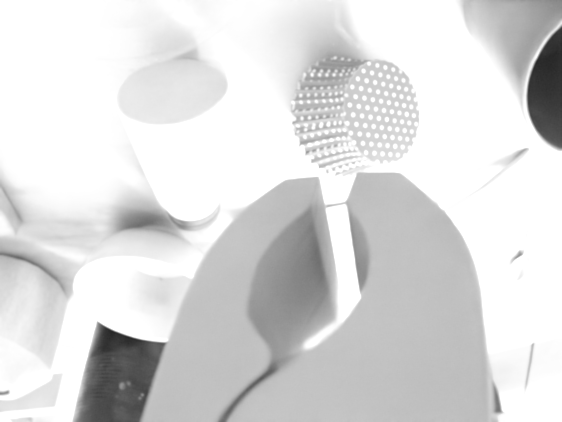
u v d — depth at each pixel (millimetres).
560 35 232
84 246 335
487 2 184
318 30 224
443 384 73
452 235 102
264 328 99
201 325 85
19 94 217
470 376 74
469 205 350
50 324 341
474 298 86
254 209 121
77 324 430
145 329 354
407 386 73
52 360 343
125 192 297
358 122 204
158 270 358
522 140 301
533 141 303
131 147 267
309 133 215
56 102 229
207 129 211
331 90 202
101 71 220
